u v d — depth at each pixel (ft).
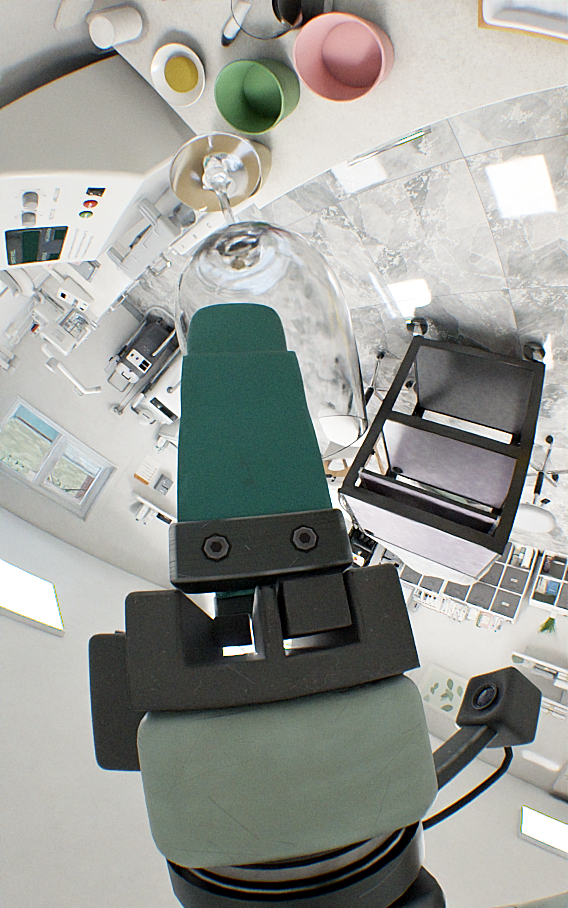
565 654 8.497
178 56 0.910
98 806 2.089
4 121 0.840
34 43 0.681
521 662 8.769
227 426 0.229
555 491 7.220
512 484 3.566
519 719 0.263
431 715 10.071
